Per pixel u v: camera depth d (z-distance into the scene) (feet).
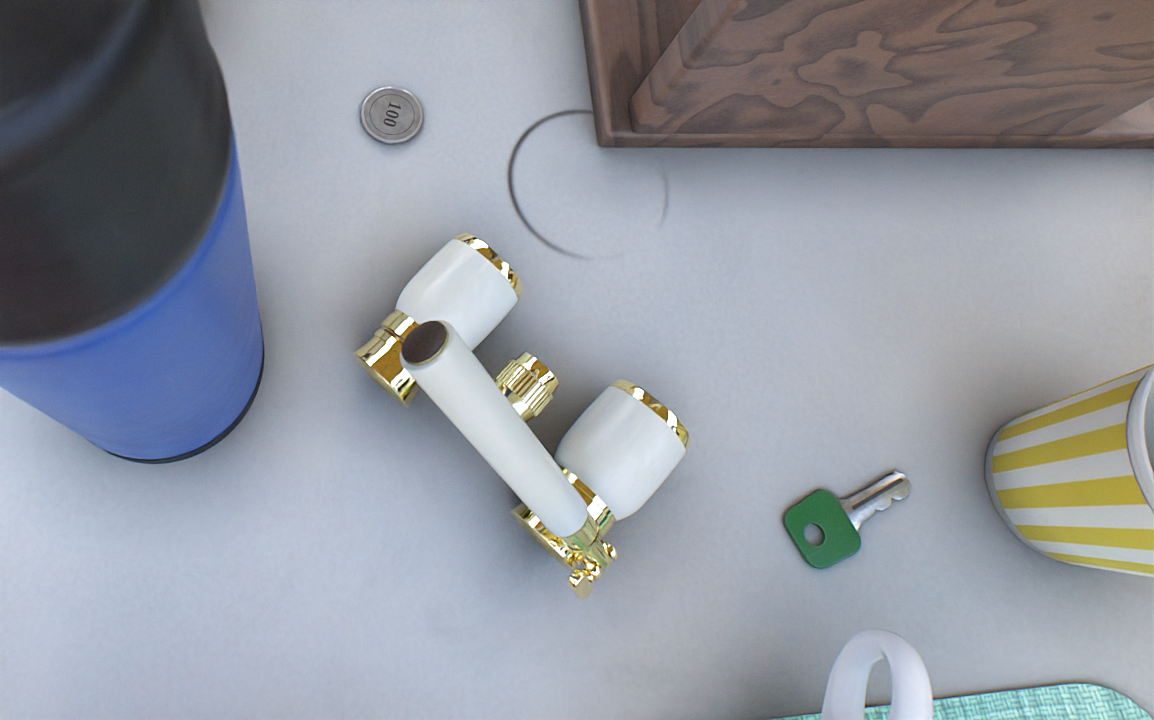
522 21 1.389
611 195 1.290
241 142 1.298
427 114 1.325
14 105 0.357
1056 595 1.118
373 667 1.061
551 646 1.076
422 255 1.246
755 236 1.275
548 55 1.369
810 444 1.173
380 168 1.291
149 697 1.041
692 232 1.274
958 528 1.142
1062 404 1.080
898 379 1.208
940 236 1.286
